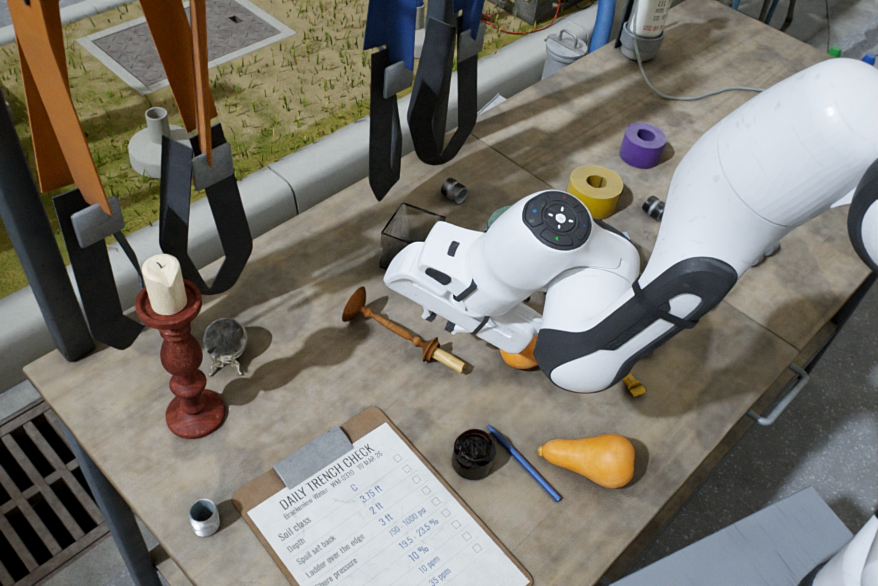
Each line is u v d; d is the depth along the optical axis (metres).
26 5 0.696
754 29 1.902
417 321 1.216
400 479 1.032
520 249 0.815
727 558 1.023
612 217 1.411
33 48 0.730
